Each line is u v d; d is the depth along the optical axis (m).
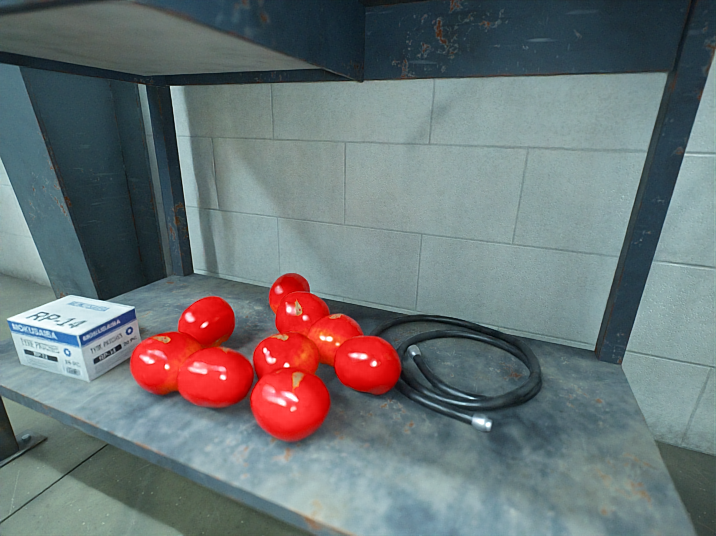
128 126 1.093
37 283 1.599
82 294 1.058
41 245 1.039
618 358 0.716
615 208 0.739
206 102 1.018
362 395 0.615
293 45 0.522
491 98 0.762
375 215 0.932
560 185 0.762
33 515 0.643
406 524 0.412
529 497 0.447
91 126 1.043
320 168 0.950
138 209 1.180
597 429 0.555
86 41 0.538
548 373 0.686
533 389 0.600
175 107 1.062
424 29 0.691
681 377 0.784
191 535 0.618
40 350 0.640
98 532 0.618
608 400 0.619
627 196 0.725
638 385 0.820
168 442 0.511
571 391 0.638
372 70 0.746
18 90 0.829
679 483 0.737
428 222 0.887
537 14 0.622
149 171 1.122
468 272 0.887
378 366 0.558
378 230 0.941
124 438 0.517
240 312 0.888
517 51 0.648
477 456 0.502
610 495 0.452
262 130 0.980
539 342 0.791
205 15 0.378
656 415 0.825
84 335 0.610
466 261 0.881
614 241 0.756
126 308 0.690
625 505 0.440
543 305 0.845
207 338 0.679
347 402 0.598
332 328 0.656
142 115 1.075
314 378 0.525
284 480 0.460
